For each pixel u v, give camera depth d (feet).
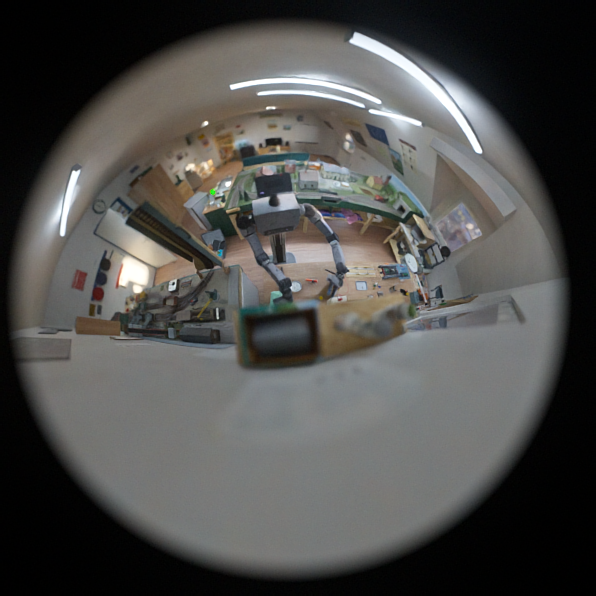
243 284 4.241
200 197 4.790
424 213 3.622
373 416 0.261
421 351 0.590
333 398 0.489
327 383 0.683
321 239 7.169
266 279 3.936
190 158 6.115
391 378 0.471
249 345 1.164
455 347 0.315
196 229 7.629
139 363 0.588
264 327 1.210
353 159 7.410
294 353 1.221
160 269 7.046
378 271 3.994
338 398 0.477
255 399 0.549
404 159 2.038
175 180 5.934
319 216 2.626
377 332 0.884
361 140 3.829
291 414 0.406
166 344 2.138
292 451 0.190
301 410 0.432
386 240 6.878
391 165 3.624
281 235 4.013
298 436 0.259
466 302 1.111
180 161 5.006
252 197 4.556
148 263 5.875
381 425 0.201
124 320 3.078
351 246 7.107
